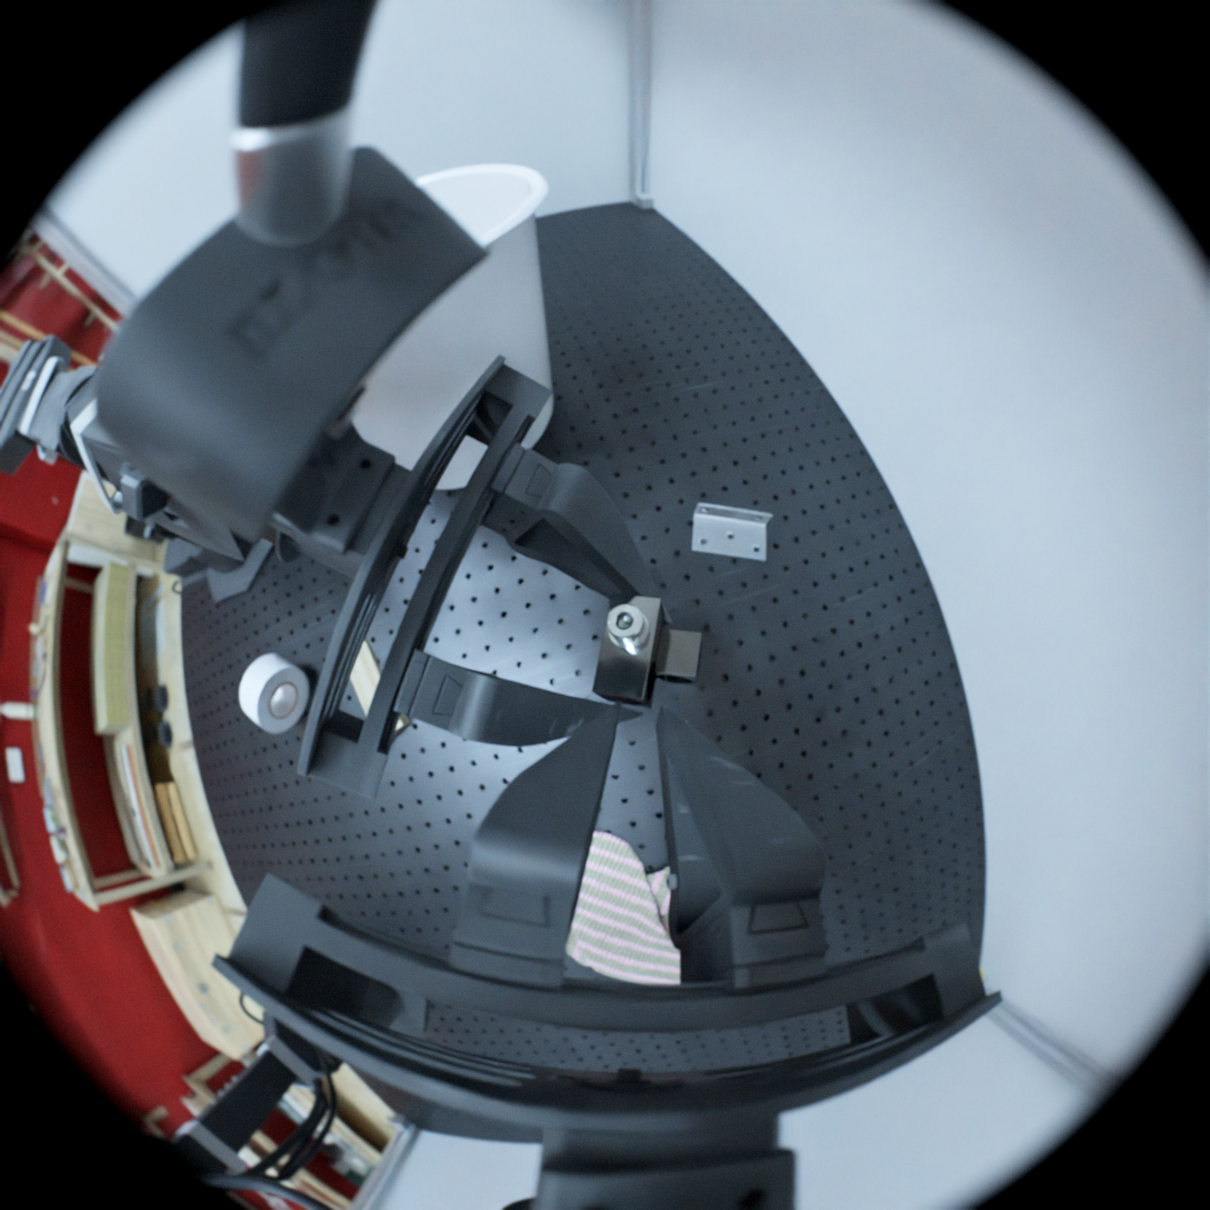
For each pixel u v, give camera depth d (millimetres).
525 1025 290
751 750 353
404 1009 284
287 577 403
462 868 334
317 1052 143
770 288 404
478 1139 217
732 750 346
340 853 337
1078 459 132
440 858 336
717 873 66
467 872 333
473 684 107
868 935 293
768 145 212
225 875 1030
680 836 97
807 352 414
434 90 177
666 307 448
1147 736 87
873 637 358
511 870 57
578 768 87
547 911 60
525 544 161
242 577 394
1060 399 127
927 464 311
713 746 104
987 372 186
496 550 390
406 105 187
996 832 281
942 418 264
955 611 336
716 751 101
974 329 174
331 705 100
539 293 254
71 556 719
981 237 107
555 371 430
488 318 214
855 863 316
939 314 200
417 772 353
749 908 57
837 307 318
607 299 455
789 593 370
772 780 339
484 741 105
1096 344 70
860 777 333
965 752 326
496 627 376
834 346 361
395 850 338
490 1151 192
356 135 203
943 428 268
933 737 334
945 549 327
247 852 334
